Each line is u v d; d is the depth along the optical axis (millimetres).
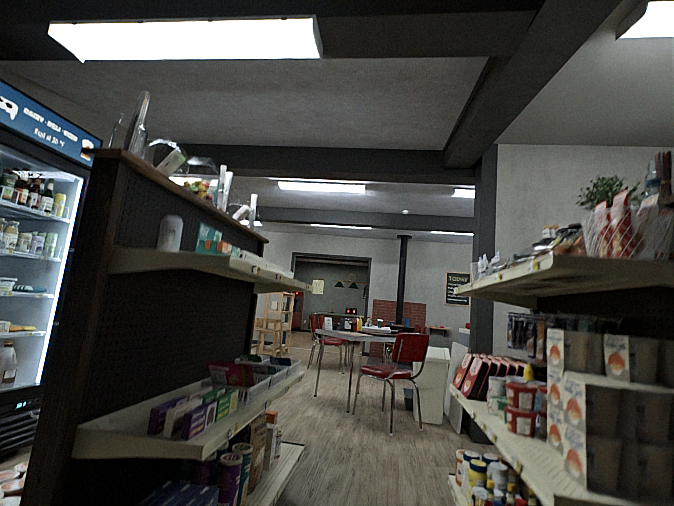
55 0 1705
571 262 815
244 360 1912
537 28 1448
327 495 1952
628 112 2577
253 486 1489
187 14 1589
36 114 2003
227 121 3332
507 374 1547
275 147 3997
